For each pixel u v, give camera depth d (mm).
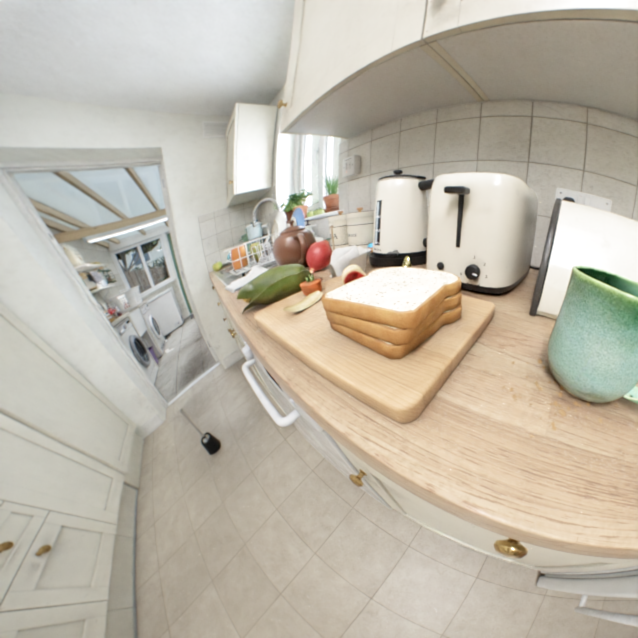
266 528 450
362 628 231
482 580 484
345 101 264
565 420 137
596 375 126
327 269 455
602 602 294
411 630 268
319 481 751
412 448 115
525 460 111
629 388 125
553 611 322
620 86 124
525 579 474
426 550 585
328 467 824
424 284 186
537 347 214
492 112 360
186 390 843
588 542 66
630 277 209
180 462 402
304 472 765
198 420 710
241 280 392
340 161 614
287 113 242
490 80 234
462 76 224
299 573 347
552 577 392
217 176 550
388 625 270
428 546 601
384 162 563
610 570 214
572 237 235
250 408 978
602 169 344
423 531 655
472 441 122
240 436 788
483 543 354
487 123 387
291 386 141
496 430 130
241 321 224
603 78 124
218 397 946
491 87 264
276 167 774
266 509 528
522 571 507
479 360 190
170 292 1317
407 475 100
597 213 243
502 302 310
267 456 762
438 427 129
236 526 368
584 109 259
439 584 463
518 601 390
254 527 421
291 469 755
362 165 596
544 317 278
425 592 427
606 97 179
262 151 619
